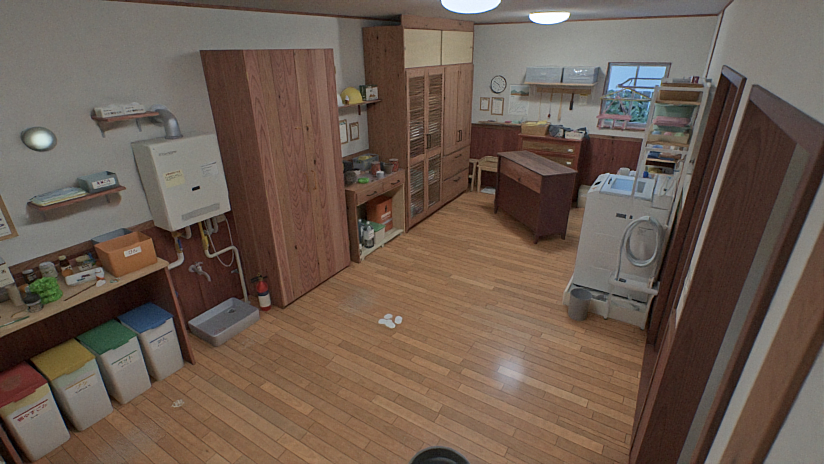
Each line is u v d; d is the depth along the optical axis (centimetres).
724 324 147.8
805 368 48.1
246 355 305.6
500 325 335.1
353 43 430.2
